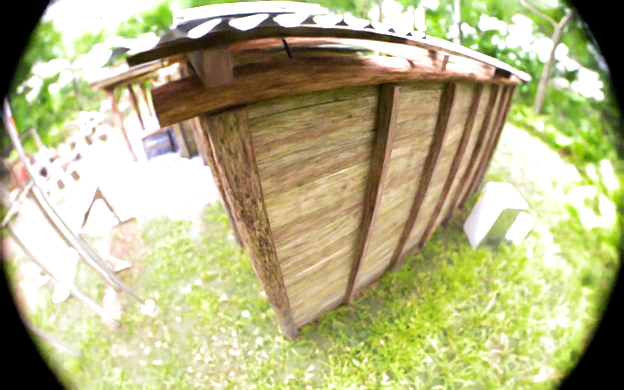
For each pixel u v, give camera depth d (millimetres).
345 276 1732
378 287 2228
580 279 1477
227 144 543
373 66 669
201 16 497
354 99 795
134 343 1508
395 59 737
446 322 1690
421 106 1078
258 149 697
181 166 4476
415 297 2075
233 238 2843
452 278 2123
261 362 1596
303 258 1190
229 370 1499
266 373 1510
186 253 2602
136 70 3306
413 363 1427
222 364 1539
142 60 258
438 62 650
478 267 2243
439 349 1528
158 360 1436
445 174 1870
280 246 1032
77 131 9227
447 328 1719
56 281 958
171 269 2375
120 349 1398
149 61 267
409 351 1559
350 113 827
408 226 1843
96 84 3142
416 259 2482
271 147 721
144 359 1399
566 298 1398
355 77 651
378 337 1769
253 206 694
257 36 348
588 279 1267
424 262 2413
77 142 7448
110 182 4068
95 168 4755
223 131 519
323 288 1614
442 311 1778
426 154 1411
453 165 1862
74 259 1370
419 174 1506
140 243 2672
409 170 1361
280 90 552
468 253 2433
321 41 1834
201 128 1696
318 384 1434
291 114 689
